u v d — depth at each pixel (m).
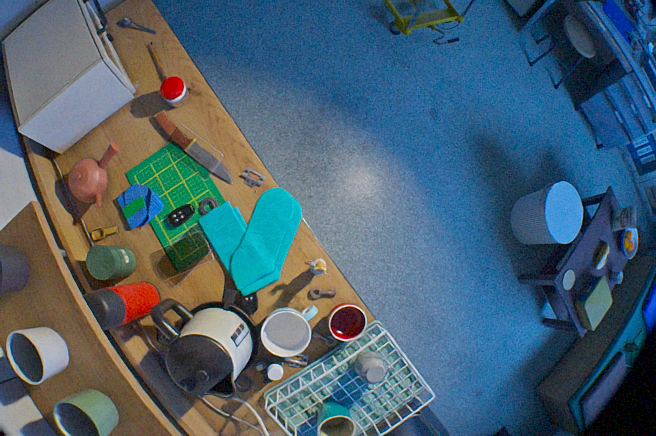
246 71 1.801
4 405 0.250
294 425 0.665
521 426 1.356
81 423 0.281
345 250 1.610
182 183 0.801
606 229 1.294
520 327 1.521
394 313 1.545
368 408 0.687
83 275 0.657
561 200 1.351
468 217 1.659
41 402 0.309
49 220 0.715
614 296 1.422
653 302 1.072
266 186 0.808
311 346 0.727
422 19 1.798
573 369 1.254
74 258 0.665
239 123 1.735
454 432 1.374
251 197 0.801
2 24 0.675
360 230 1.633
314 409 0.686
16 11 0.683
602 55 1.825
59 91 0.627
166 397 0.610
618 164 1.770
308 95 1.779
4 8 0.639
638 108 1.259
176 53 0.881
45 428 0.290
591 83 1.911
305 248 0.778
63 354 0.309
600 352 1.163
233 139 0.830
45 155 0.785
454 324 1.532
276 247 0.770
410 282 1.581
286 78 1.797
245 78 1.792
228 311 0.704
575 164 1.751
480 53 1.890
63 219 0.712
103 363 0.335
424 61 1.853
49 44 0.655
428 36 1.896
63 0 0.687
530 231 1.479
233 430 0.667
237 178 0.810
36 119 0.624
